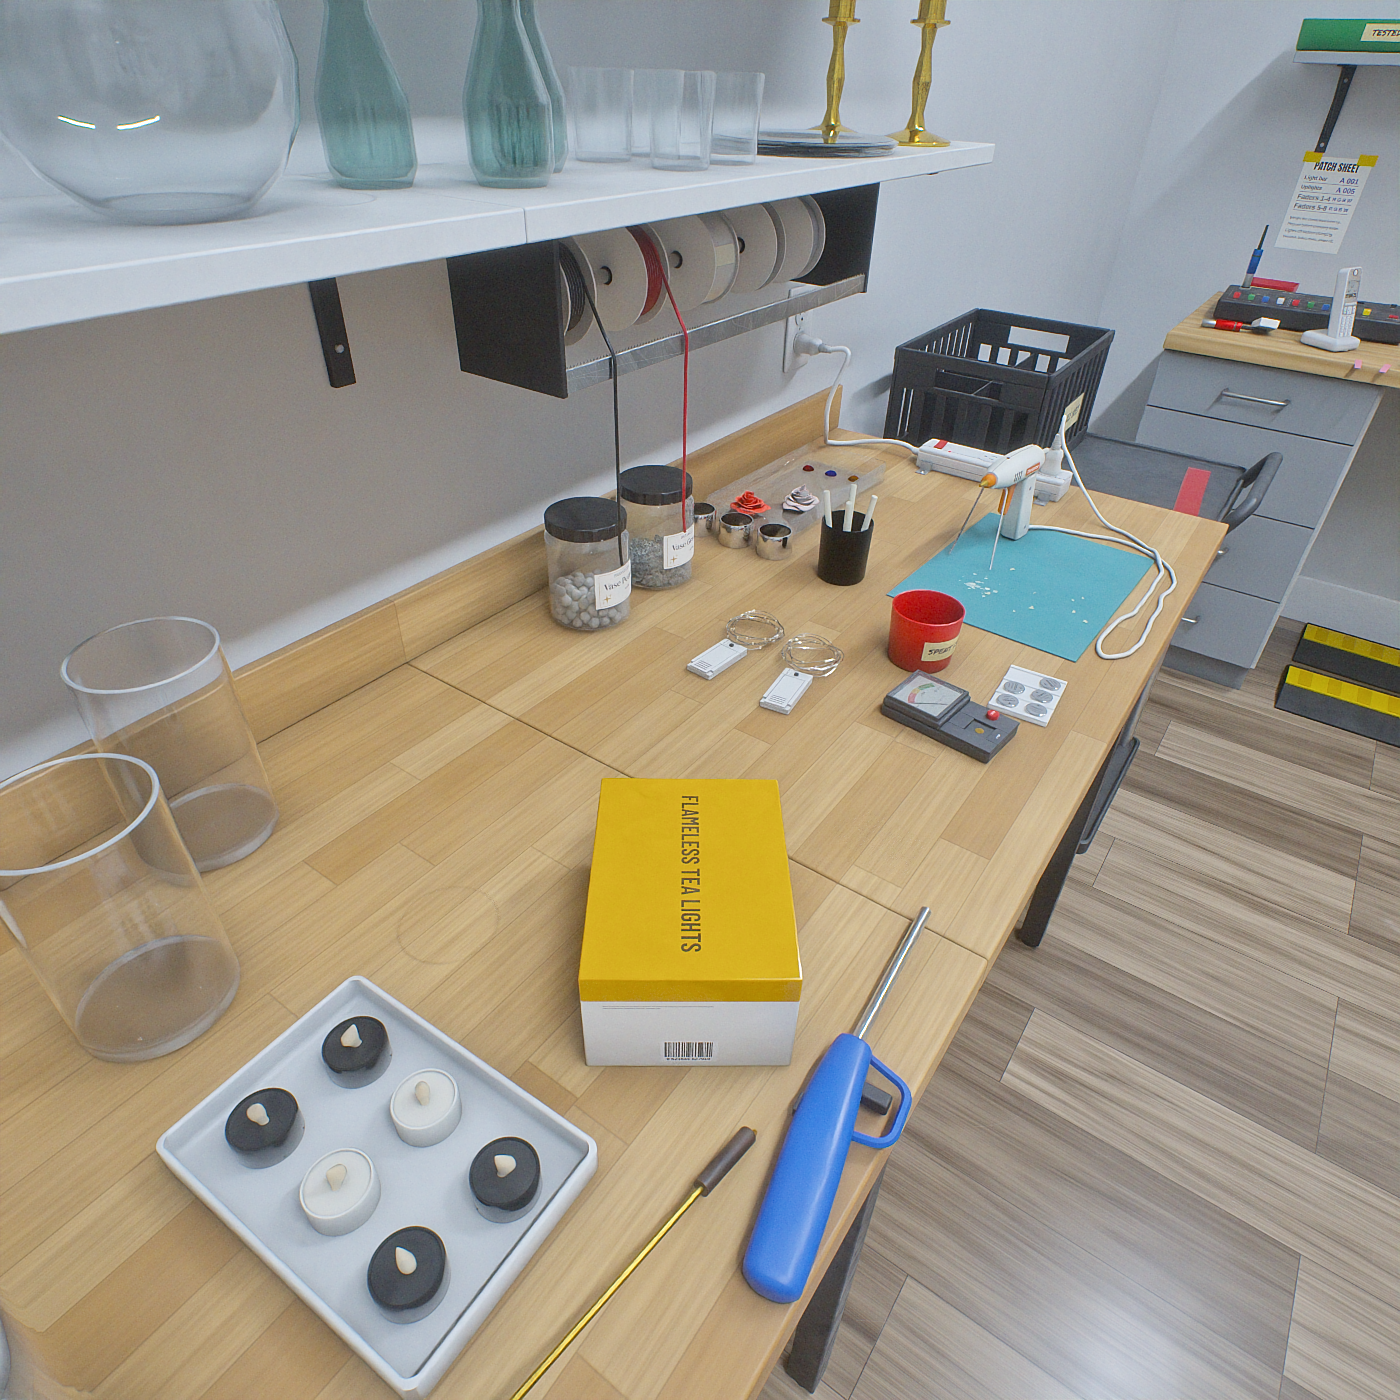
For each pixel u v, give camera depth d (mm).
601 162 774
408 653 885
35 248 402
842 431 1474
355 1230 460
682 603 1000
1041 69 1685
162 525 661
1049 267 2153
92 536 625
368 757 770
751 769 772
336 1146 495
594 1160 480
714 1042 529
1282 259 2400
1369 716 2317
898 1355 1176
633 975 495
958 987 596
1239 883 1876
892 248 1452
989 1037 1563
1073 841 1548
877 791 753
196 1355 418
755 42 1003
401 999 577
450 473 867
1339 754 2241
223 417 669
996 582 1057
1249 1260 1282
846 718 835
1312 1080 1514
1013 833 717
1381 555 2585
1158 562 1106
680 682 875
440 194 582
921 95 1010
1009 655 932
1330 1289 1254
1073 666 918
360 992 569
